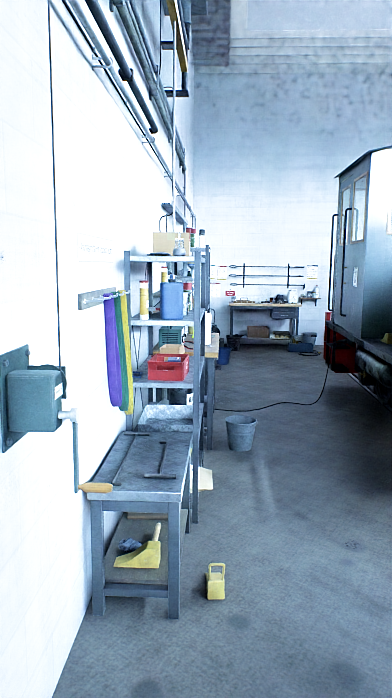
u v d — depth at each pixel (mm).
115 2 2735
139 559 2536
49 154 1843
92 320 2498
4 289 1482
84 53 2275
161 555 2653
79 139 2220
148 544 2566
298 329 10835
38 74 1721
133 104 2999
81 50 2227
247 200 10484
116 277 3047
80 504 2339
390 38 9937
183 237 3445
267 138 10283
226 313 10854
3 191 1464
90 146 2405
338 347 6652
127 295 3113
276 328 10853
